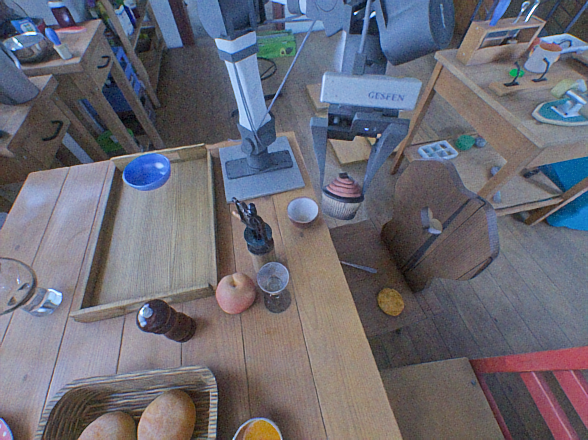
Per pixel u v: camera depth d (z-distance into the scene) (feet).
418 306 2.638
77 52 3.547
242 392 1.471
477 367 2.270
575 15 5.639
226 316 1.712
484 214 1.649
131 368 1.554
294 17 1.333
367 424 1.375
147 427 1.243
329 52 9.081
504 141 3.038
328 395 1.452
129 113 5.881
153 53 8.075
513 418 3.251
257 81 1.734
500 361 2.011
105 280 1.852
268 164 2.380
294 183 2.318
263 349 1.593
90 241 2.072
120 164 2.411
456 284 4.245
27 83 2.956
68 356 1.600
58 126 3.218
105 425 1.269
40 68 3.342
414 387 2.248
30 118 2.874
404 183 2.396
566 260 4.432
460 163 4.698
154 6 8.578
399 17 0.840
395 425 1.369
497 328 3.850
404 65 8.416
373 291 2.738
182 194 2.295
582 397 1.485
